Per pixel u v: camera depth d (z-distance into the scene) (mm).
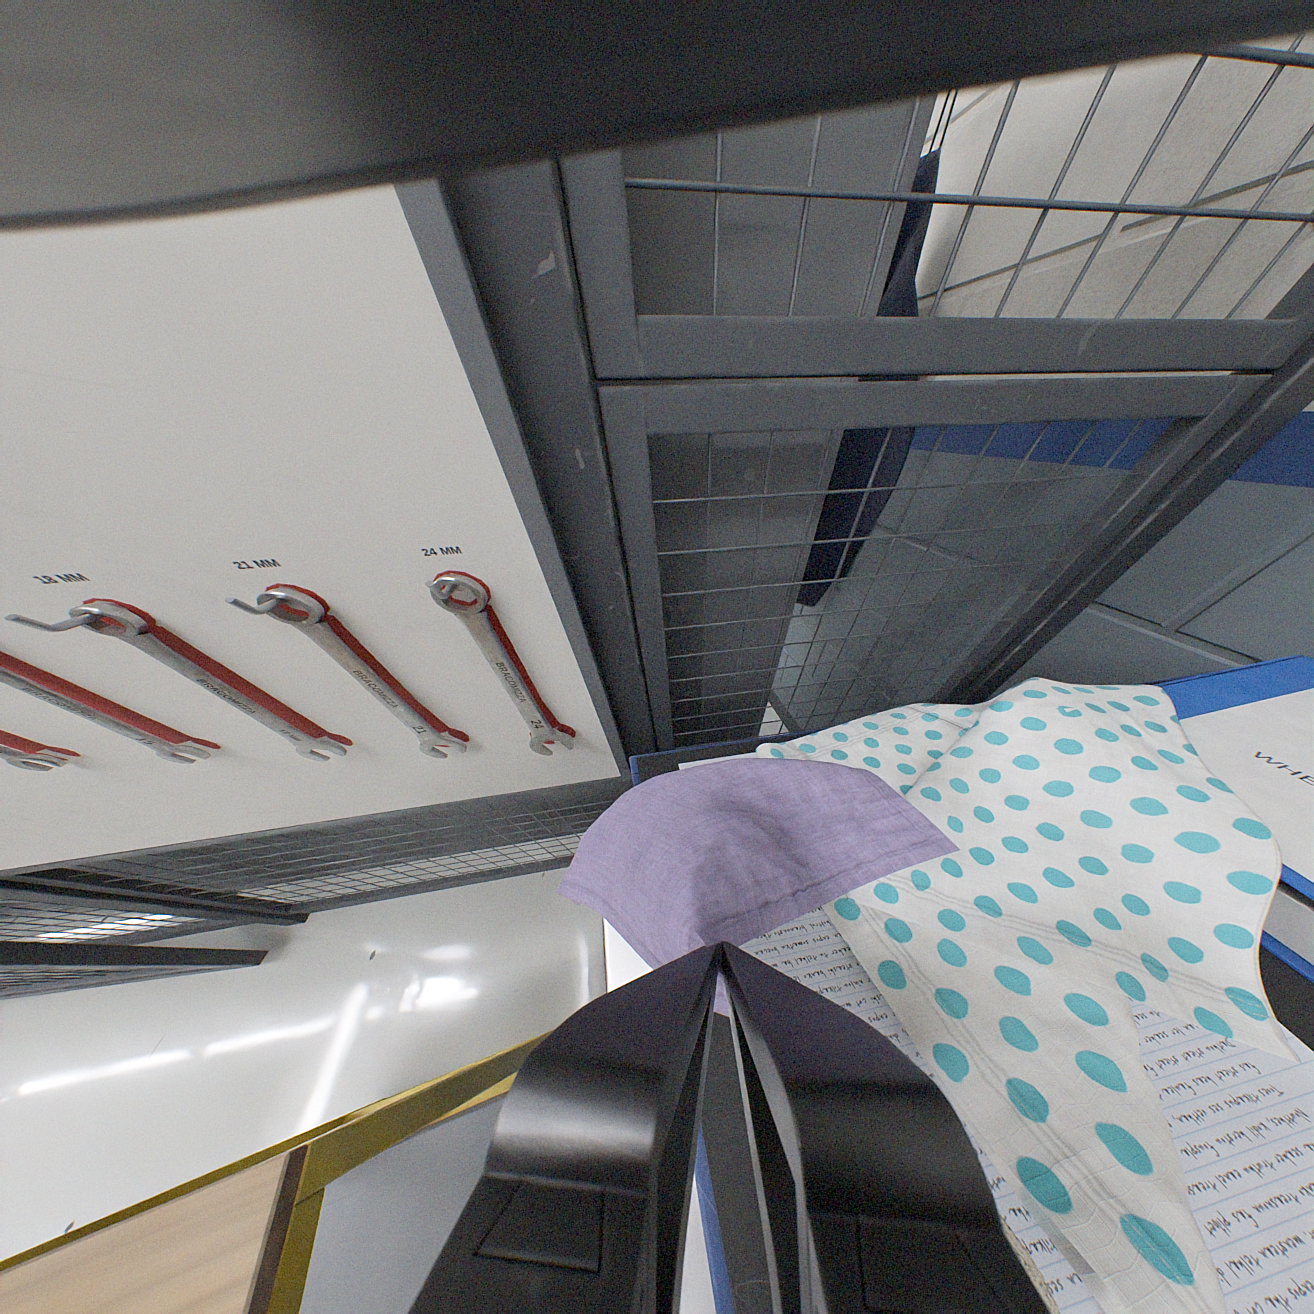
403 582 271
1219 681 276
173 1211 192
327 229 149
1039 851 210
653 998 67
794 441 378
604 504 272
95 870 830
